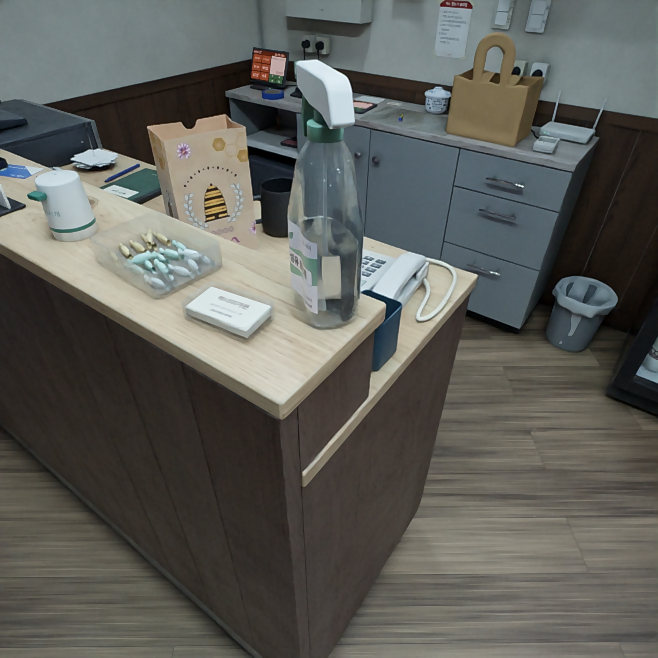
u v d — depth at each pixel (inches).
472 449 69.88
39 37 70.68
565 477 66.37
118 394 29.79
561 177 69.39
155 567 56.15
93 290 24.26
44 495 63.39
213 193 35.62
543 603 53.66
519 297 83.30
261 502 25.08
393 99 94.50
